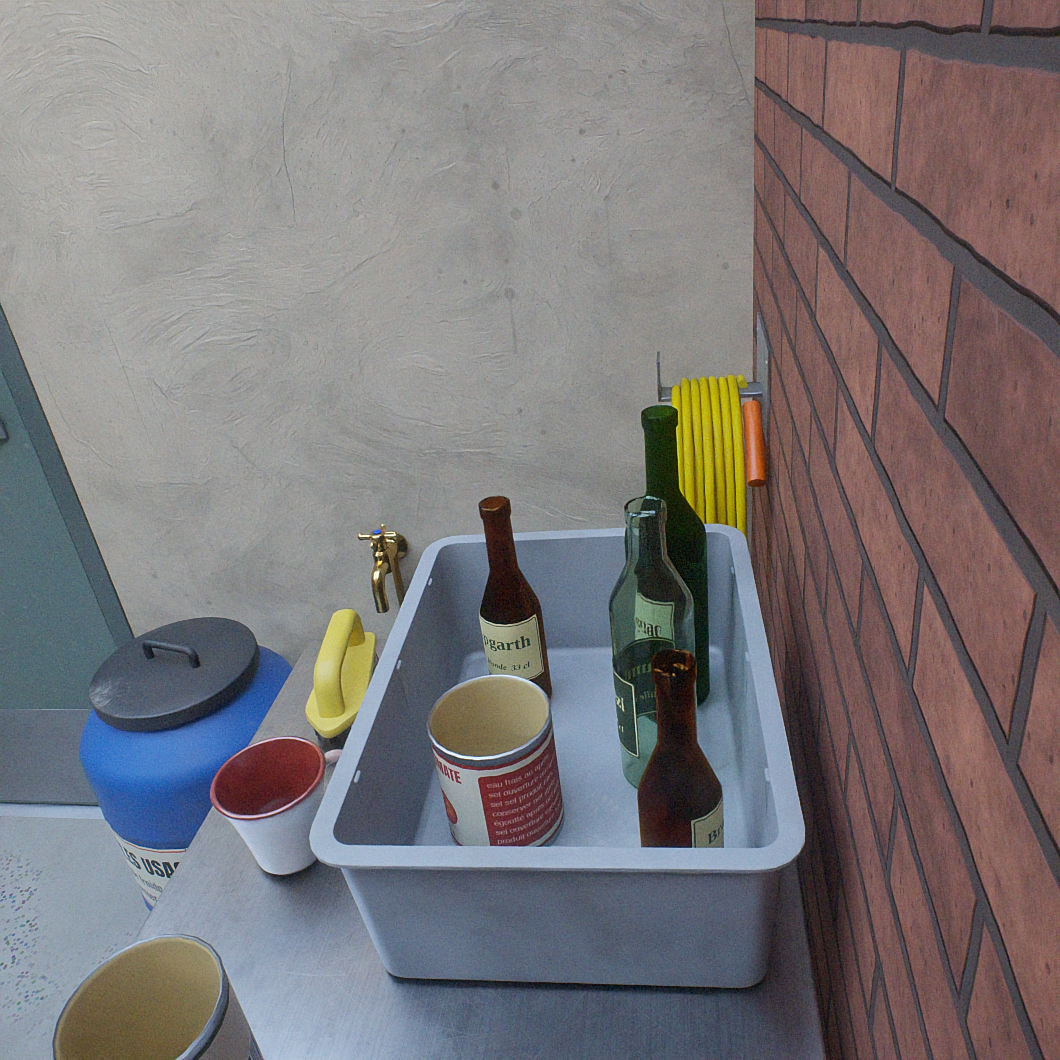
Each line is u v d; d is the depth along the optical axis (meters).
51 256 1.412
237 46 1.221
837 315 0.573
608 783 0.795
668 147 1.207
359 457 1.512
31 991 1.669
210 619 1.589
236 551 1.647
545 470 1.474
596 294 1.319
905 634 0.414
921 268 0.367
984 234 0.289
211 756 1.394
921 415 0.373
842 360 0.560
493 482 1.499
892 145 0.410
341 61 1.212
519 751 0.677
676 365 1.354
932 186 0.347
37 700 1.921
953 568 0.334
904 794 0.425
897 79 0.397
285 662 1.598
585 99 1.192
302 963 0.685
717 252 1.265
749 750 0.711
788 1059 0.582
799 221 0.747
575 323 1.345
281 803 0.795
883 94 0.426
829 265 0.599
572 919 0.600
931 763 0.374
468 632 0.972
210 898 0.749
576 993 0.638
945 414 0.338
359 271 1.353
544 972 0.637
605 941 0.609
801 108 0.714
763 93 1.034
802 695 0.826
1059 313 0.232
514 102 1.206
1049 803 0.249
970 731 0.319
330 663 0.881
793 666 0.896
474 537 0.931
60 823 2.046
